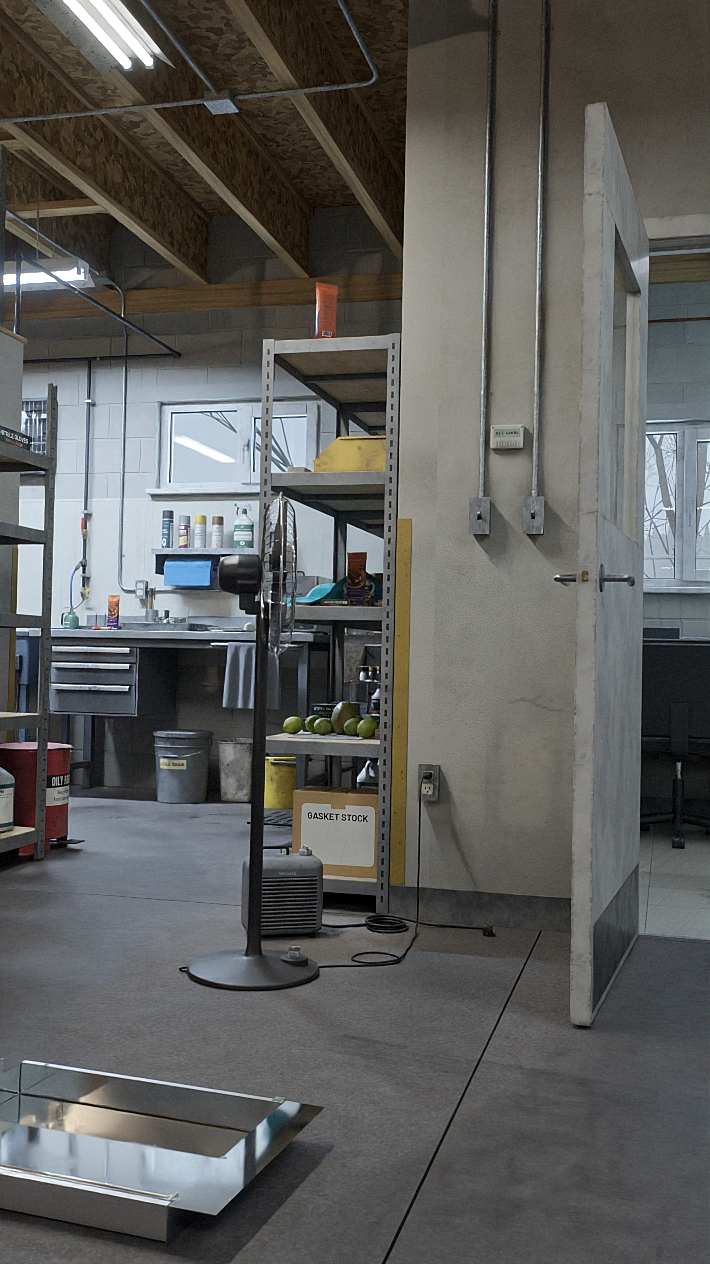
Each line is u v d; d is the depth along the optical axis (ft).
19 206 18.727
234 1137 6.376
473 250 11.784
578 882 8.394
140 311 22.485
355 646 19.060
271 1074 7.336
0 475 16.055
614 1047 7.996
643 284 10.904
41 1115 6.628
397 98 17.477
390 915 11.471
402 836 11.774
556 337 11.547
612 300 8.991
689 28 11.320
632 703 10.517
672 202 11.308
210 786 21.961
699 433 20.064
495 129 11.766
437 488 11.801
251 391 21.990
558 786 11.406
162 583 22.324
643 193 11.379
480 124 11.806
